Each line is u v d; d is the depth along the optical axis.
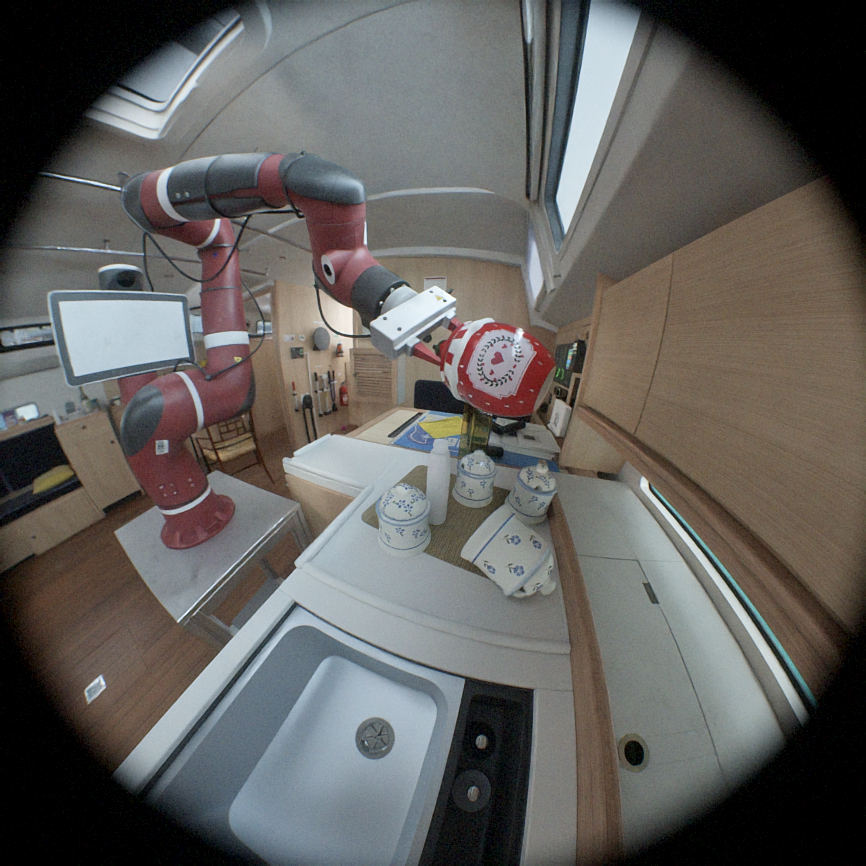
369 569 0.279
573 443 0.563
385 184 0.574
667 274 0.188
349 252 0.236
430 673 0.168
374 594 0.230
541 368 0.190
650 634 0.154
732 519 0.103
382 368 1.476
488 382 0.207
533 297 1.081
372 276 0.247
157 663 0.325
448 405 1.499
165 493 0.274
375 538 0.336
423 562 0.299
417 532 0.296
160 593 0.196
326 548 0.303
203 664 0.423
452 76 0.159
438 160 0.435
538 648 0.167
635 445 0.267
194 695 0.077
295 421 2.273
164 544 0.280
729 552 0.093
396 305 0.257
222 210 0.153
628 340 0.308
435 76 0.163
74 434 0.597
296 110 0.213
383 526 0.293
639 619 0.176
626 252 0.272
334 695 0.200
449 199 0.628
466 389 0.232
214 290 0.299
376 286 0.246
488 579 0.272
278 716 0.140
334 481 0.477
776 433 0.070
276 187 0.141
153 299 0.215
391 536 0.292
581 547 0.311
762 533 0.068
